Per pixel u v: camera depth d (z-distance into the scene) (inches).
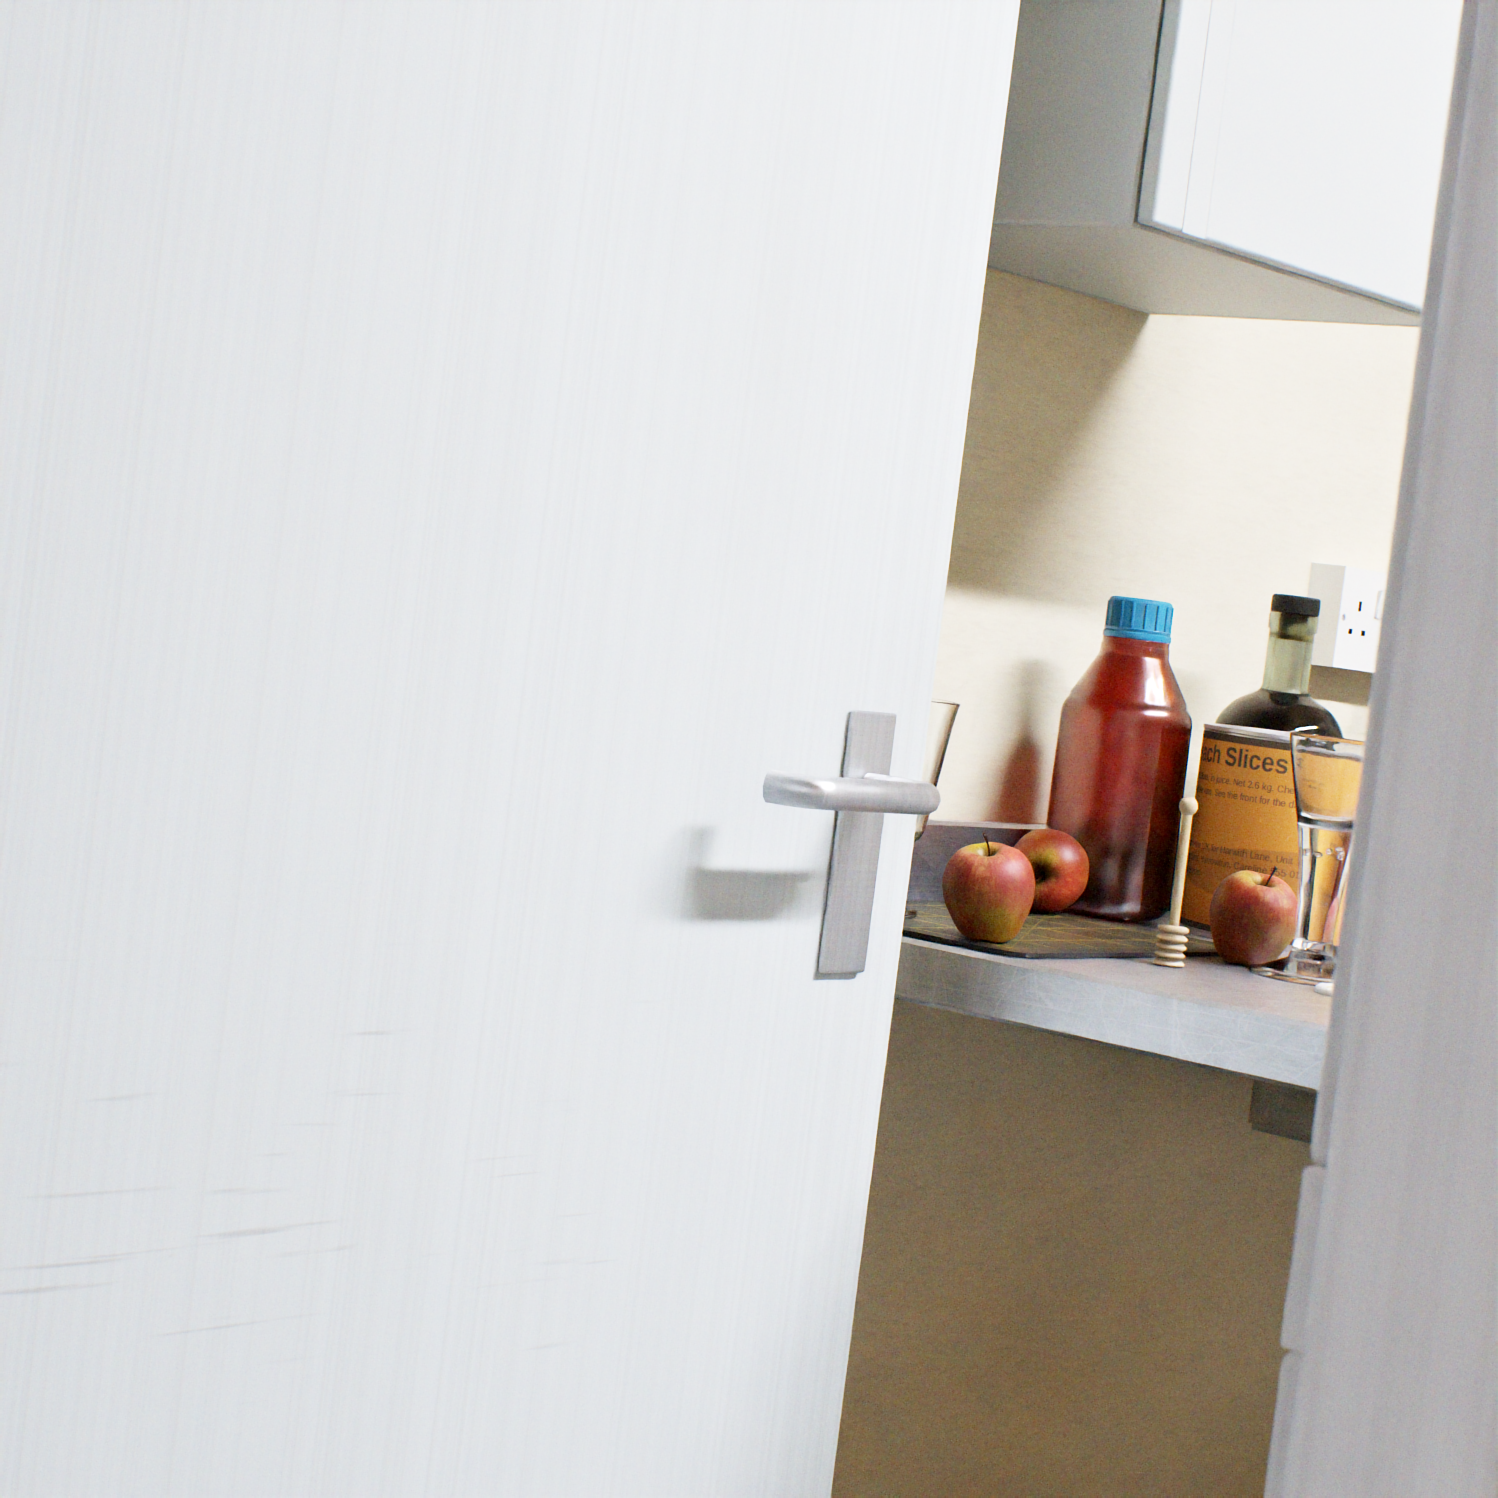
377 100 59.98
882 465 73.23
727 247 68.16
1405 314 89.20
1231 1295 109.22
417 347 61.56
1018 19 80.32
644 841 68.46
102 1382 58.66
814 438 71.21
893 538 73.89
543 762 65.72
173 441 57.24
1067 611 96.51
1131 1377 104.82
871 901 74.62
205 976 59.38
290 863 60.67
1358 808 21.70
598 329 65.39
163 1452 60.02
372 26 59.65
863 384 72.32
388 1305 64.18
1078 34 79.12
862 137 71.21
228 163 57.42
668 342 67.09
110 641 56.70
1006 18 74.77
